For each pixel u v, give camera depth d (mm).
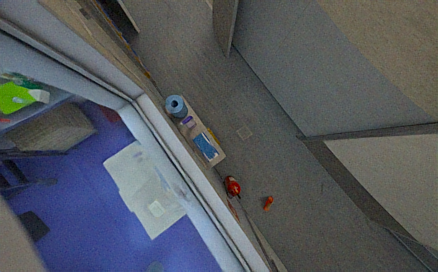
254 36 1857
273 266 1067
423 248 1860
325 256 2102
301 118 2045
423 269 2102
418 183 1299
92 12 671
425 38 900
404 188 1414
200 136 1174
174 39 2409
